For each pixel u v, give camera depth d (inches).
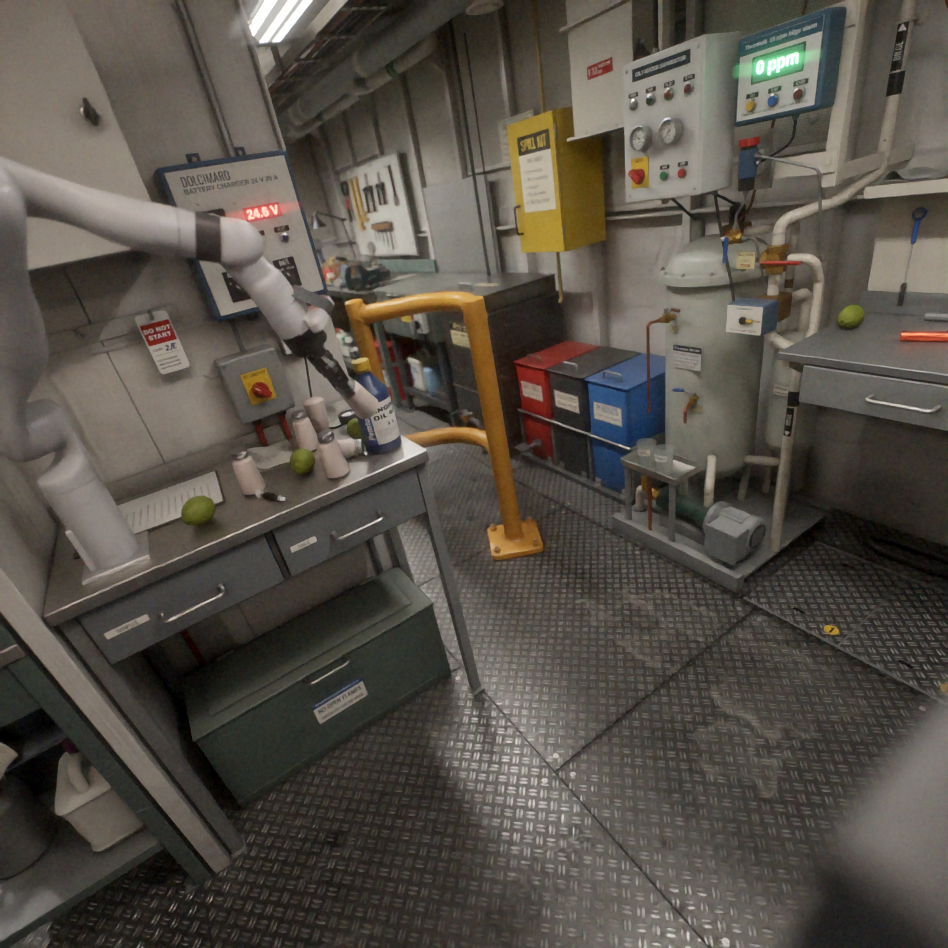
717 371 74.11
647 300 100.71
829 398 53.66
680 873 46.91
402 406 165.04
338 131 175.60
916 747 4.65
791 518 82.67
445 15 86.57
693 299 71.03
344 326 230.45
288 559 47.19
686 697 61.67
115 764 44.31
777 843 47.55
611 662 67.85
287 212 49.18
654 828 50.38
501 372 112.26
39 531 45.82
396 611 64.21
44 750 53.91
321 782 60.65
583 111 82.48
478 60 110.49
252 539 44.78
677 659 66.44
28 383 32.54
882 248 58.41
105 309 47.99
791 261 57.65
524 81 102.66
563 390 100.77
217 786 62.61
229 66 47.06
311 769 62.32
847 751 53.28
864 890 3.99
